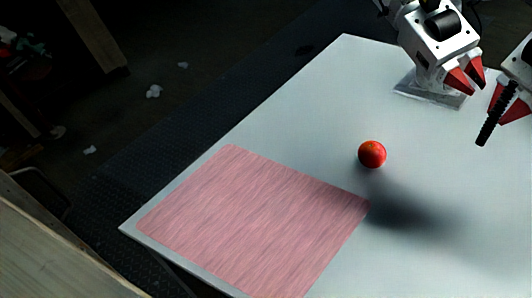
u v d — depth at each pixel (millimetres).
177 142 2128
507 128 927
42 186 2012
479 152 887
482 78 602
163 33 2877
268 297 710
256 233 798
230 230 808
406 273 720
